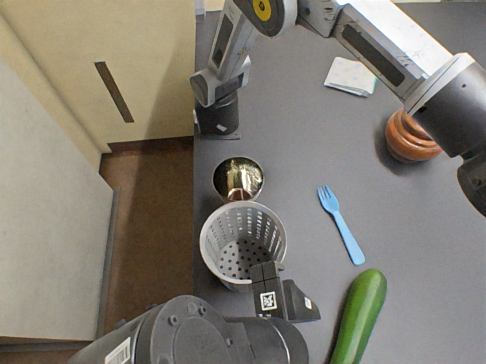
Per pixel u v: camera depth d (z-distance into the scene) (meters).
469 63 0.198
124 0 0.912
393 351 0.440
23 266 0.812
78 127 1.375
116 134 1.485
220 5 0.955
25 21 0.934
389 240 0.523
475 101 0.193
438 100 0.204
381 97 0.685
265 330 0.189
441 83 0.200
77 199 1.140
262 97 0.692
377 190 0.570
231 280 0.371
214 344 0.133
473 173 0.209
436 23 0.820
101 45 1.044
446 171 0.586
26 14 0.914
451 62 0.198
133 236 1.387
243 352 0.152
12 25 0.940
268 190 0.576
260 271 0.265
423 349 0.439
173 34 1.034
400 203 0.556
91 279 1.193
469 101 0.194
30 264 0.842
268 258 0.511
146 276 1.298
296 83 0.711
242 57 0.451
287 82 0.714
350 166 0.597
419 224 0.535
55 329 0.925
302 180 0.585
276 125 0.651
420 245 0.516
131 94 1.263
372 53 0.231
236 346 0.146
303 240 0.527
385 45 0.219
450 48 0.766
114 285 1.282
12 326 0.746
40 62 1.077
